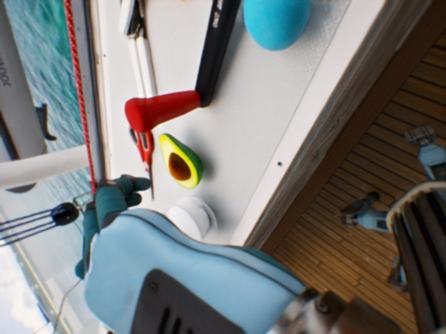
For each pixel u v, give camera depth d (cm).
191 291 6.9
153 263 7.6
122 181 13.5
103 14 40.0
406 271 55.9
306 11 17.9
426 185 62.5
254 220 35.2
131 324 7.7
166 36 32.4
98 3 42.7
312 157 46.0
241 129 30.2
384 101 85.2
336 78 21.2
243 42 25.5
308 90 23.2
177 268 7.4
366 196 101.8
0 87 104.3
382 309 117.5
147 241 8.1
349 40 19.6
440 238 49.0
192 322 6.4
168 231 8.5
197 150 37.4
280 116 26.0
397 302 111.0
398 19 27.2
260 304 6.4
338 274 126.5
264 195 32.1
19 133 121.5
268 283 6.8
